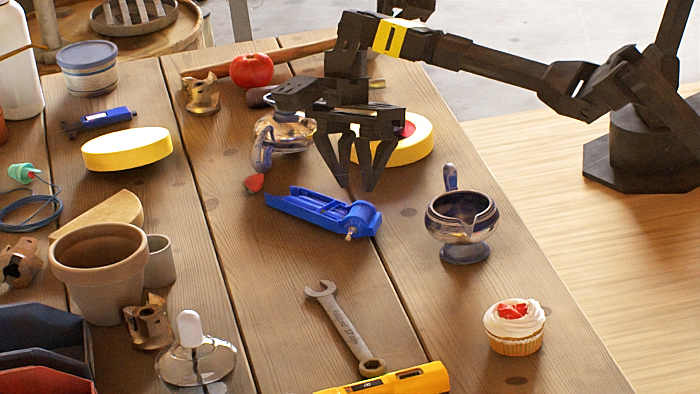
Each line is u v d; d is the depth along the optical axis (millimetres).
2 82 2376
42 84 2524
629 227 2240
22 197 2198
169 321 1855
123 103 2433
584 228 2249
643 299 2080
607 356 1747
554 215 2288
